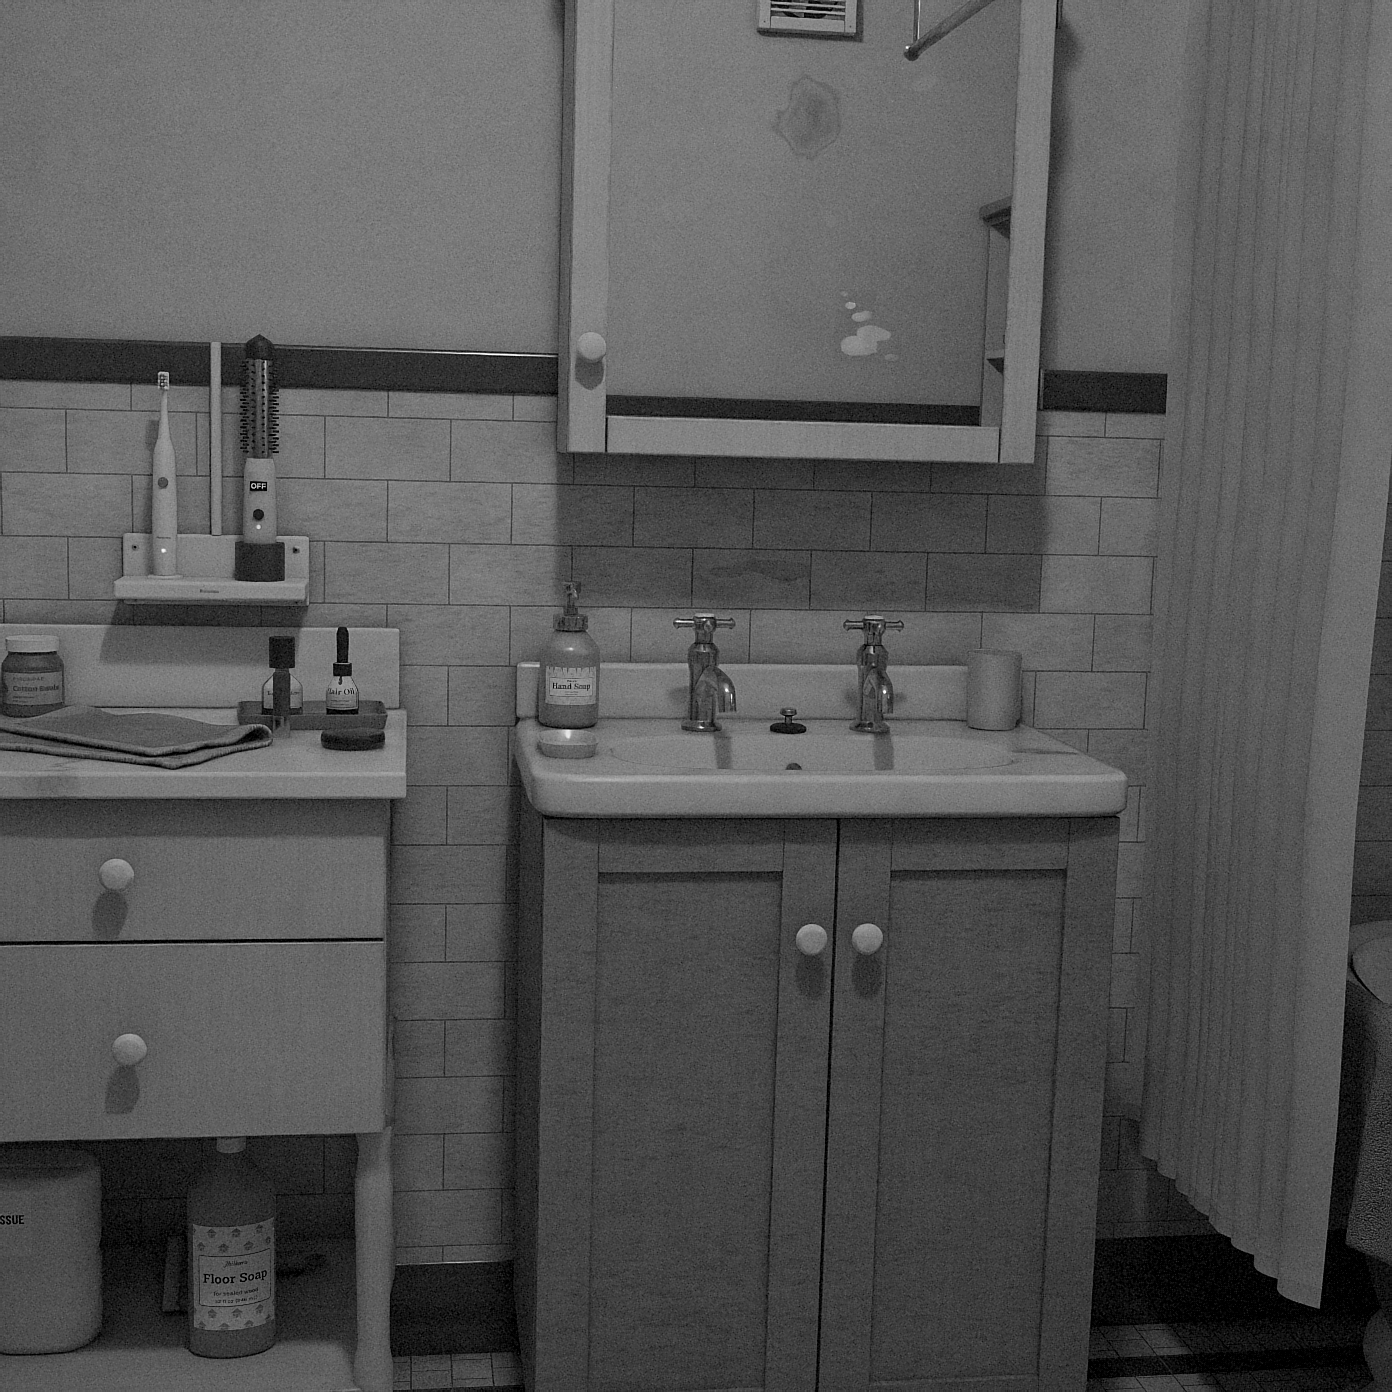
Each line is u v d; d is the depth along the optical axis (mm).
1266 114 2117
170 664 2320
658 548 2411
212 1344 2124
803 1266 2130
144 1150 2422
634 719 2407
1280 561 2079
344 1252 2414
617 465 2390
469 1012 2458
